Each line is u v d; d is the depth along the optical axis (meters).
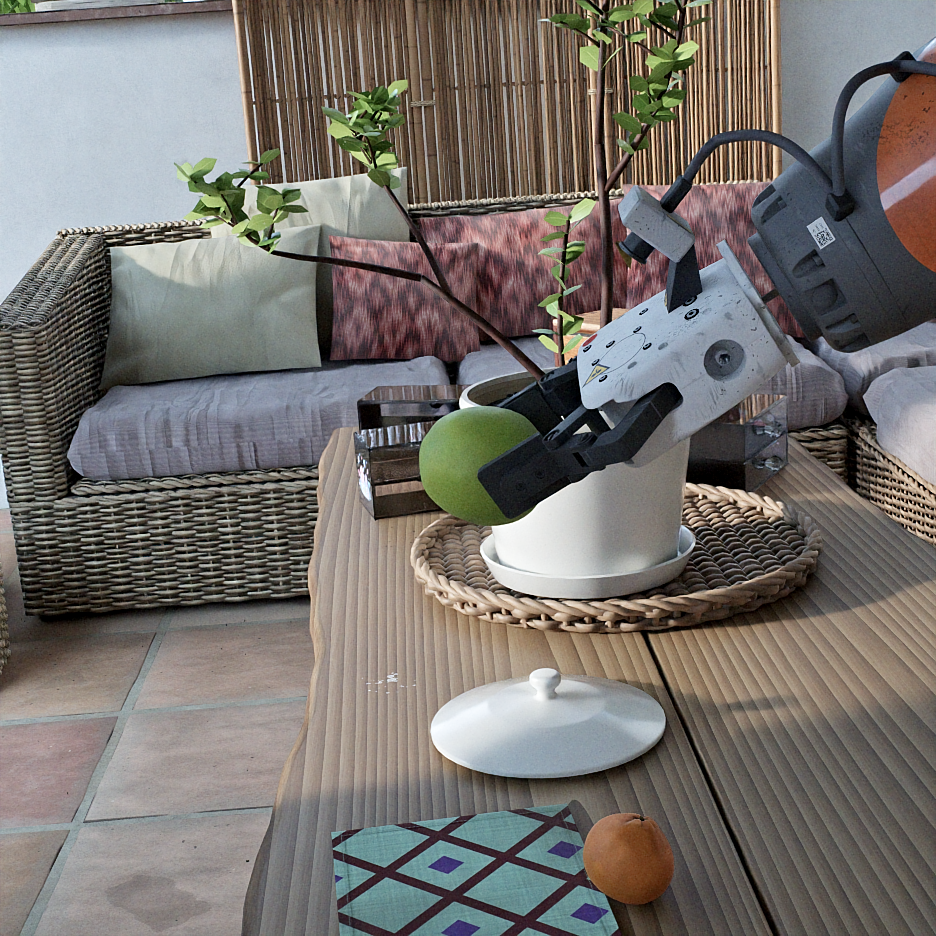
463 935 0.919
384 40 3.751
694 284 0.758
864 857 0.985
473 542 1.646
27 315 3.028
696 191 3.540
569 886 0.966
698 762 1.160
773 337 0.742
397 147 3.818
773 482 1.868
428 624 1.459
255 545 3.105
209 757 2.460
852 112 3.920
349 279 3.443
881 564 1.543
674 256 0.746
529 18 3.768
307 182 3.582
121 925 1.976
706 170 3.835
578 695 1.201
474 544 1.647
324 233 3.525
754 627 1.396
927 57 0.720
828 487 1.830
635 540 1.432
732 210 3.485
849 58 3.885
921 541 1.606
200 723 2.598
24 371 2.994
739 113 3.787
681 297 0.761
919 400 2.778
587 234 3.580
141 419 3.047
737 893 0.951
